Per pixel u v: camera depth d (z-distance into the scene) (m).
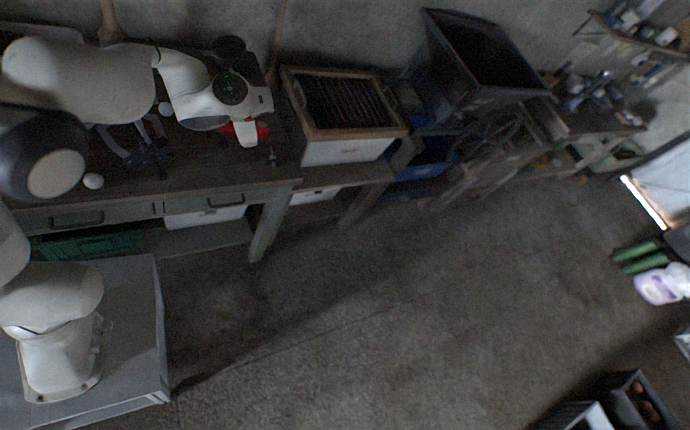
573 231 3.084
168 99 1.082
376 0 1.388
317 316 1.739
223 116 0.743
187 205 1.063
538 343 2.238
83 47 0.445
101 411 1.138
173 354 1.414
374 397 1.647
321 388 1.573
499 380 1.976
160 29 1.164
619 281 2.971
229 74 0.694
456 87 1.458
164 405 1.318
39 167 0.373
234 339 1.533
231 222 1.599
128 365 0.849
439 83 1.629
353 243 2.057
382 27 1.521
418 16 1.545
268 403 1.459
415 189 2.004
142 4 1.076
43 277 0.556
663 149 3.697
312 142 1.267
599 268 2.951
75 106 0.434
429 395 1.762
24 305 0.538
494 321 2.185
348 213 1.936
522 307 2.347
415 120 2.092
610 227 3.386
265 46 1.378
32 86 0.400
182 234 1.480
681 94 3.544
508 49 1.649
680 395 2.532
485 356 2.022
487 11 1.684
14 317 0.540
